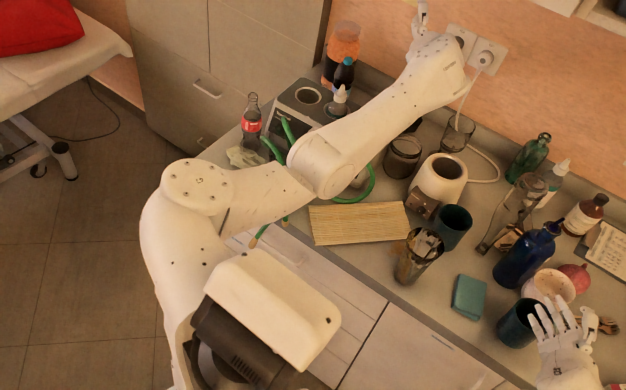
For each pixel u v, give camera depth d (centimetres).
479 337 102.8
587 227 119.0
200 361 49.5
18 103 174.4
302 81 128.2
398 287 107.6
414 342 118.1
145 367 177.7
